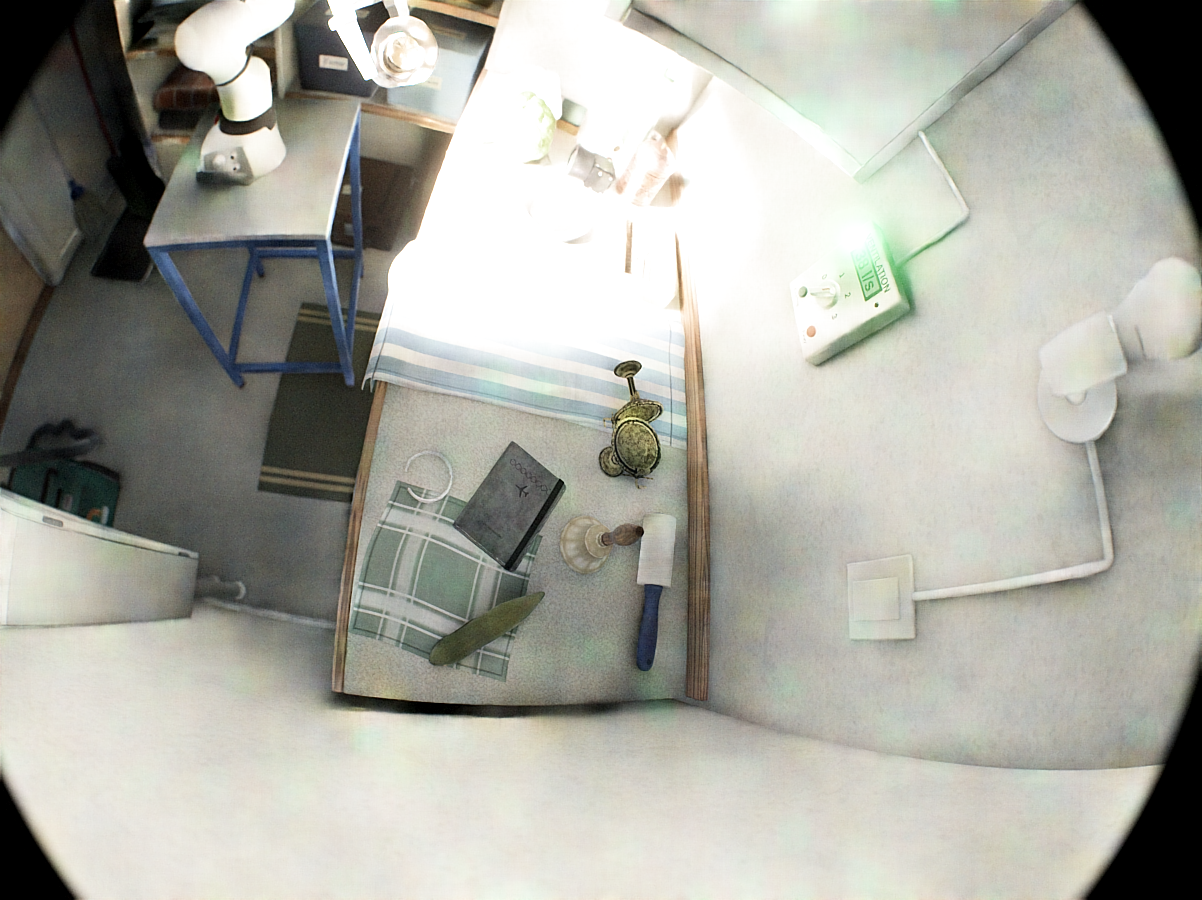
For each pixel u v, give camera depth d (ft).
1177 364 0.376
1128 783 0.275
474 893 0.518
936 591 1.022
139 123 3.039
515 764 1.155
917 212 1.210
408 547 1.731
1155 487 0.440
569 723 1.664
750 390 2.071
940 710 0.918
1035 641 0.703
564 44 2.596
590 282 2.513
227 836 0.450
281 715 1.143
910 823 0.603
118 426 3.199
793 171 1.883
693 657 2.047
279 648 2.186
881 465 1.322
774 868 0.578
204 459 3.624
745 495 1.994
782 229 1.949
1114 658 0.468
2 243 1.765
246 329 4.125
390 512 1.737
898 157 1.272
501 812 0.835
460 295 2.133
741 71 1.140
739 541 1.977
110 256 3.387
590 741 1.436
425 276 2.071
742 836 0.720
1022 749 0.635
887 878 0.450
